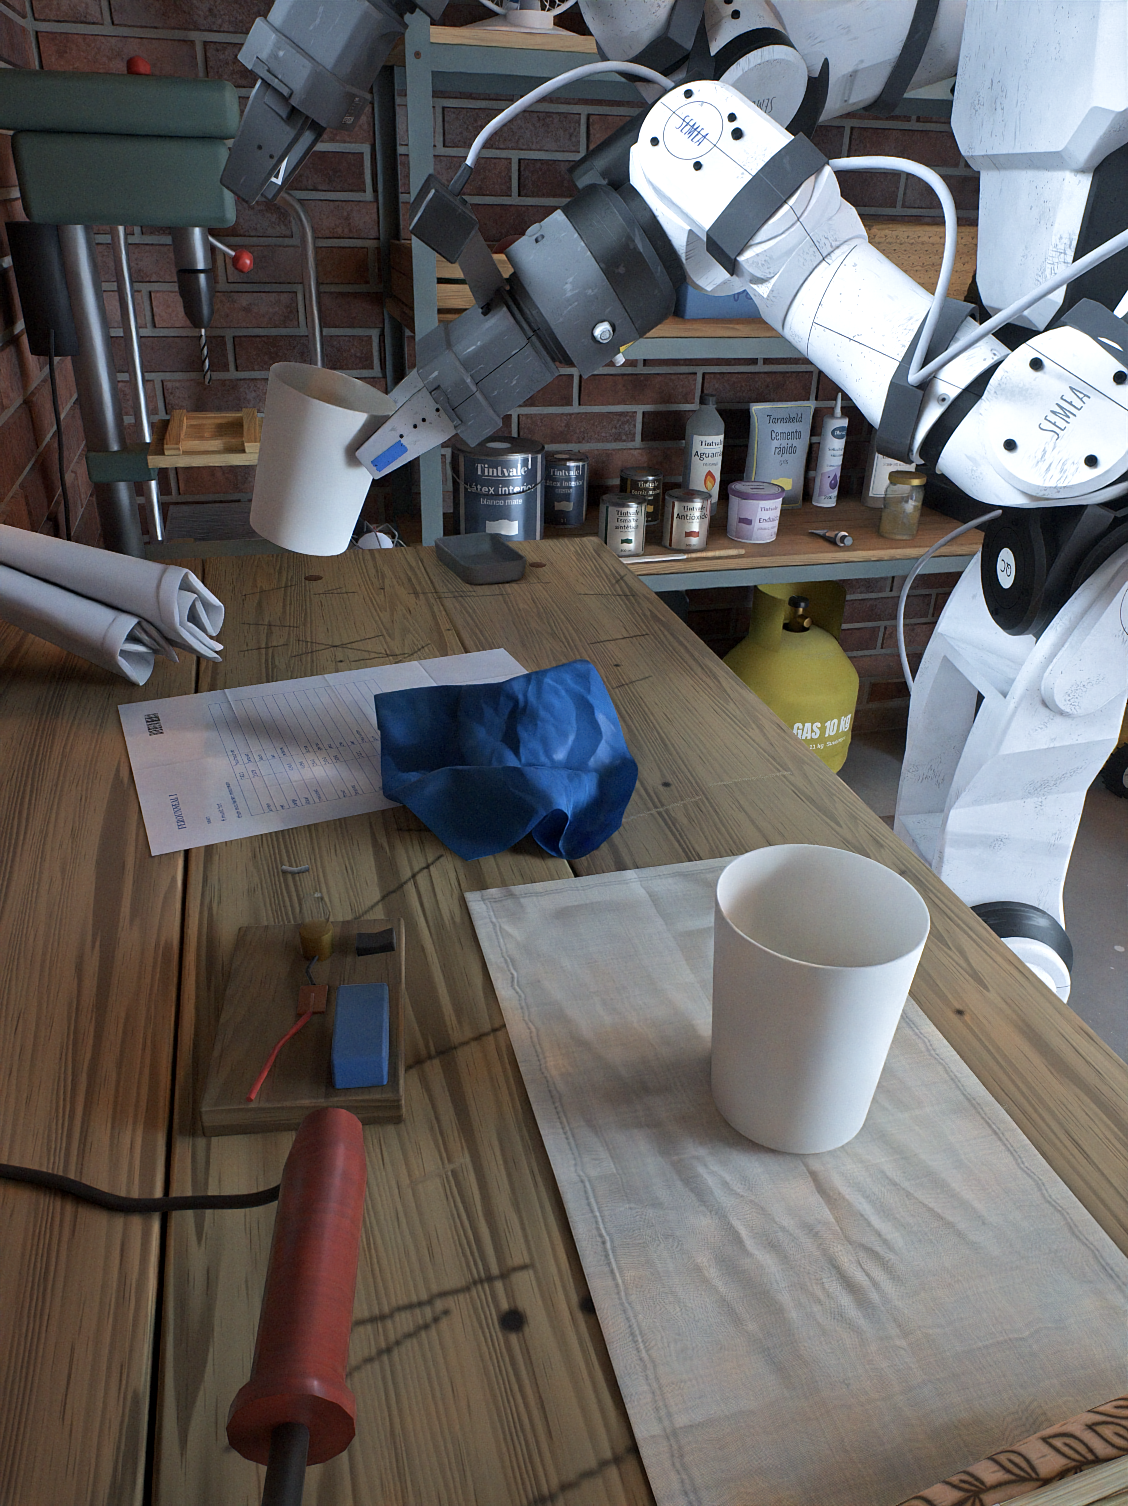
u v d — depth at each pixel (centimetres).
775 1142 42.6
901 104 204.7
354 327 198.1
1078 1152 43.6
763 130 57.3
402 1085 43.7
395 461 66.2
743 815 66.1
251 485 205.9
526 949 53.8
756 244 57.6
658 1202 40.7
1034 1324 36.7
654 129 59.2
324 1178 34.3
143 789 66.6
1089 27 57.3
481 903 57.1
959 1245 39.4
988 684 81.4
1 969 51.5
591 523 213.9
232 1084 43.4
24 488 128.3
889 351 56.7
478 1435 33.1
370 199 189.4
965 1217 40.5
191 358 193.0
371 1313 36.5
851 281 57.7
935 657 89.9
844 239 58.2
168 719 75.1
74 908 55.9
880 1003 38.7
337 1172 34.6
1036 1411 33.7
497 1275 37.9
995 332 75.6
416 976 52.0
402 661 85.5
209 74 174.3
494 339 62.7
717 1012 42.4
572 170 65.0
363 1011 45.0
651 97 75.5
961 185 215.5
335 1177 34.4
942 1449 33.0
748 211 56.7
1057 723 78.2
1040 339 50.5
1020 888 88.9
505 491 184.7
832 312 58.2
